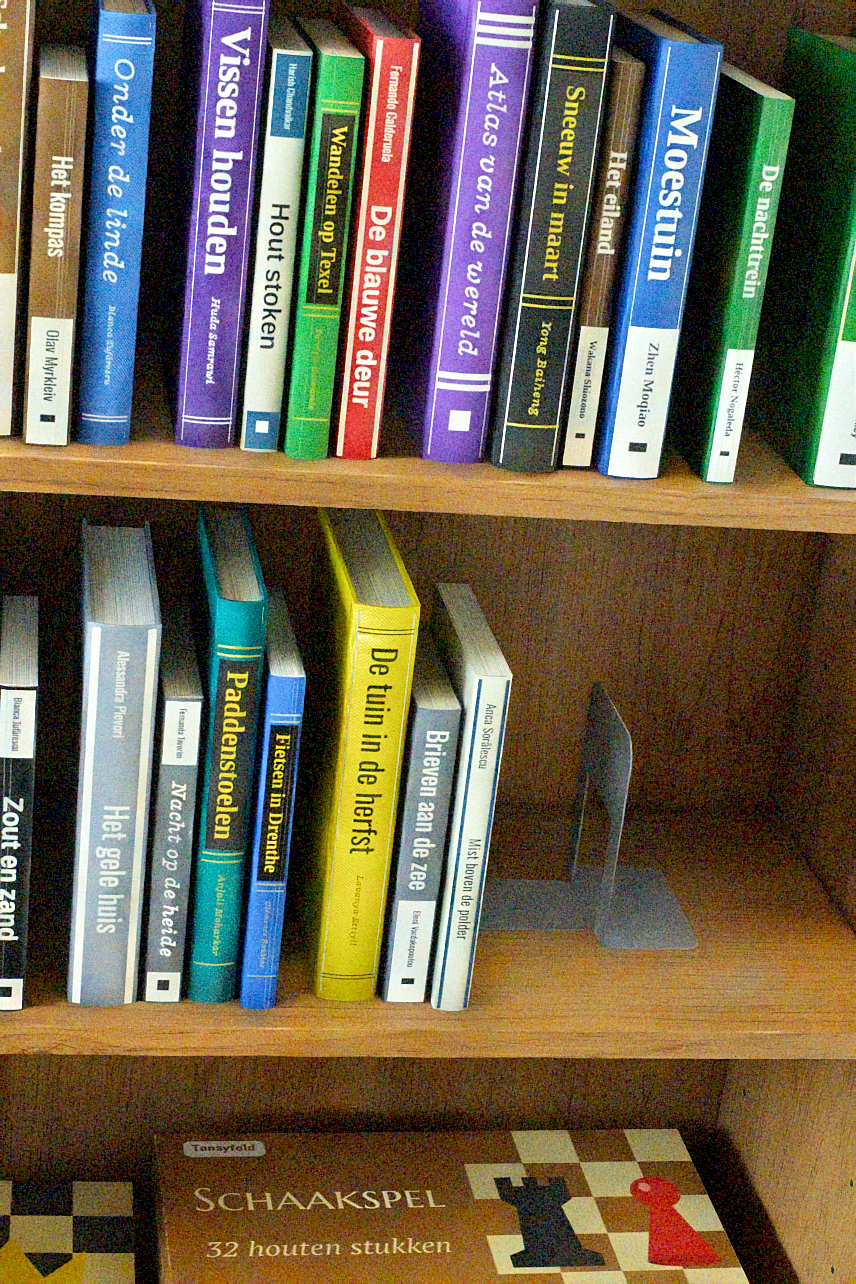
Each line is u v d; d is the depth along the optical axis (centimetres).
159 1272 141.3
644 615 144.0
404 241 118.6
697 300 114.8
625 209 108.0
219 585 114.0
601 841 143.8
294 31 108.8
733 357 110.1
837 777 140.2
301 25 110.8
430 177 111.8
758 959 131.8
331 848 119.3
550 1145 151.6
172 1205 141.0
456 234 106.9
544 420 110.3
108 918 117.4
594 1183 148.1
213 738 115.0
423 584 140.8
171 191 128.9
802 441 115.0
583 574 142.2
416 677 120.1
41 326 104.4
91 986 118.9
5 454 105.0
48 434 106.4
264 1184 144.1
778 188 107.3
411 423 114.4
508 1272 138.5
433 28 112.7
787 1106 146.5
